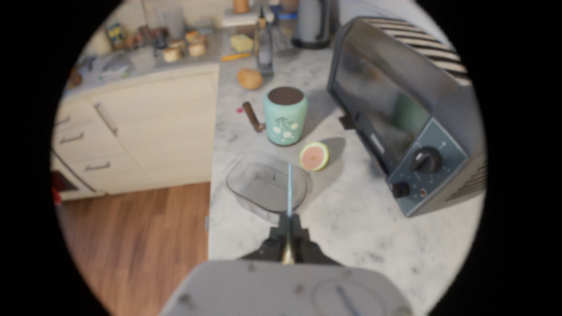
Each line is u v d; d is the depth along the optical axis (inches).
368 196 13.62
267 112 14.50
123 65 32.85
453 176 8.04
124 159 42.86
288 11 34.43
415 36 12.57
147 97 32.37
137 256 44.10
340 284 2.94
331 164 15.63
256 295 2.66
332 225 12.40
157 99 33.05
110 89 29.00
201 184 57.46
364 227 12.19
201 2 39.14
